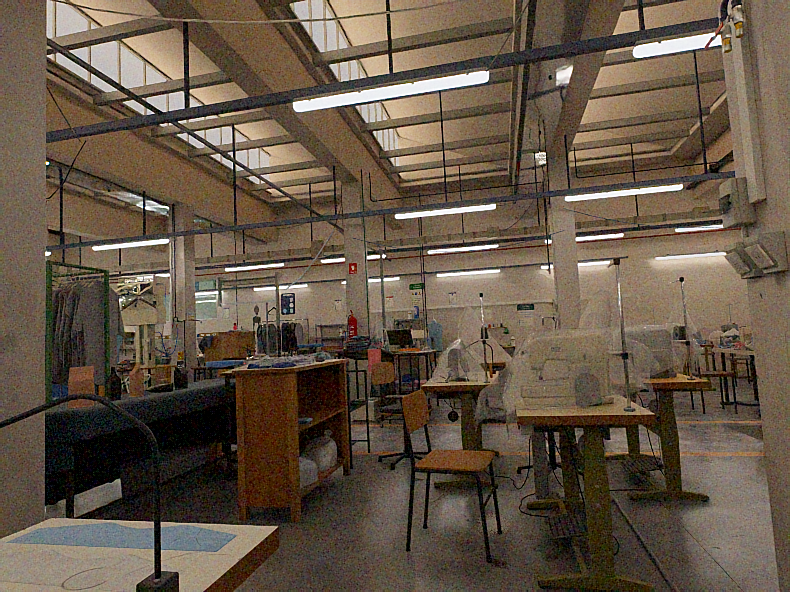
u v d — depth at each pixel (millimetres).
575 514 2697
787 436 1662
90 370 3213
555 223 8040
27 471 2435
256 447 3178
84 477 3550
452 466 2527
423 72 3729
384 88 3772
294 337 12725
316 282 13211
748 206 1770
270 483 3141
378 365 4594
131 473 3622
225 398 4165
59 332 4132
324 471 3729
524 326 12085
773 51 1603
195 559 847
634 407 2202
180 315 9487
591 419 2058
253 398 3205
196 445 4513
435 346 11864
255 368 3333
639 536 2582
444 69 3694
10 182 2447
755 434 4823
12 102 2485
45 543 951
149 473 3591
